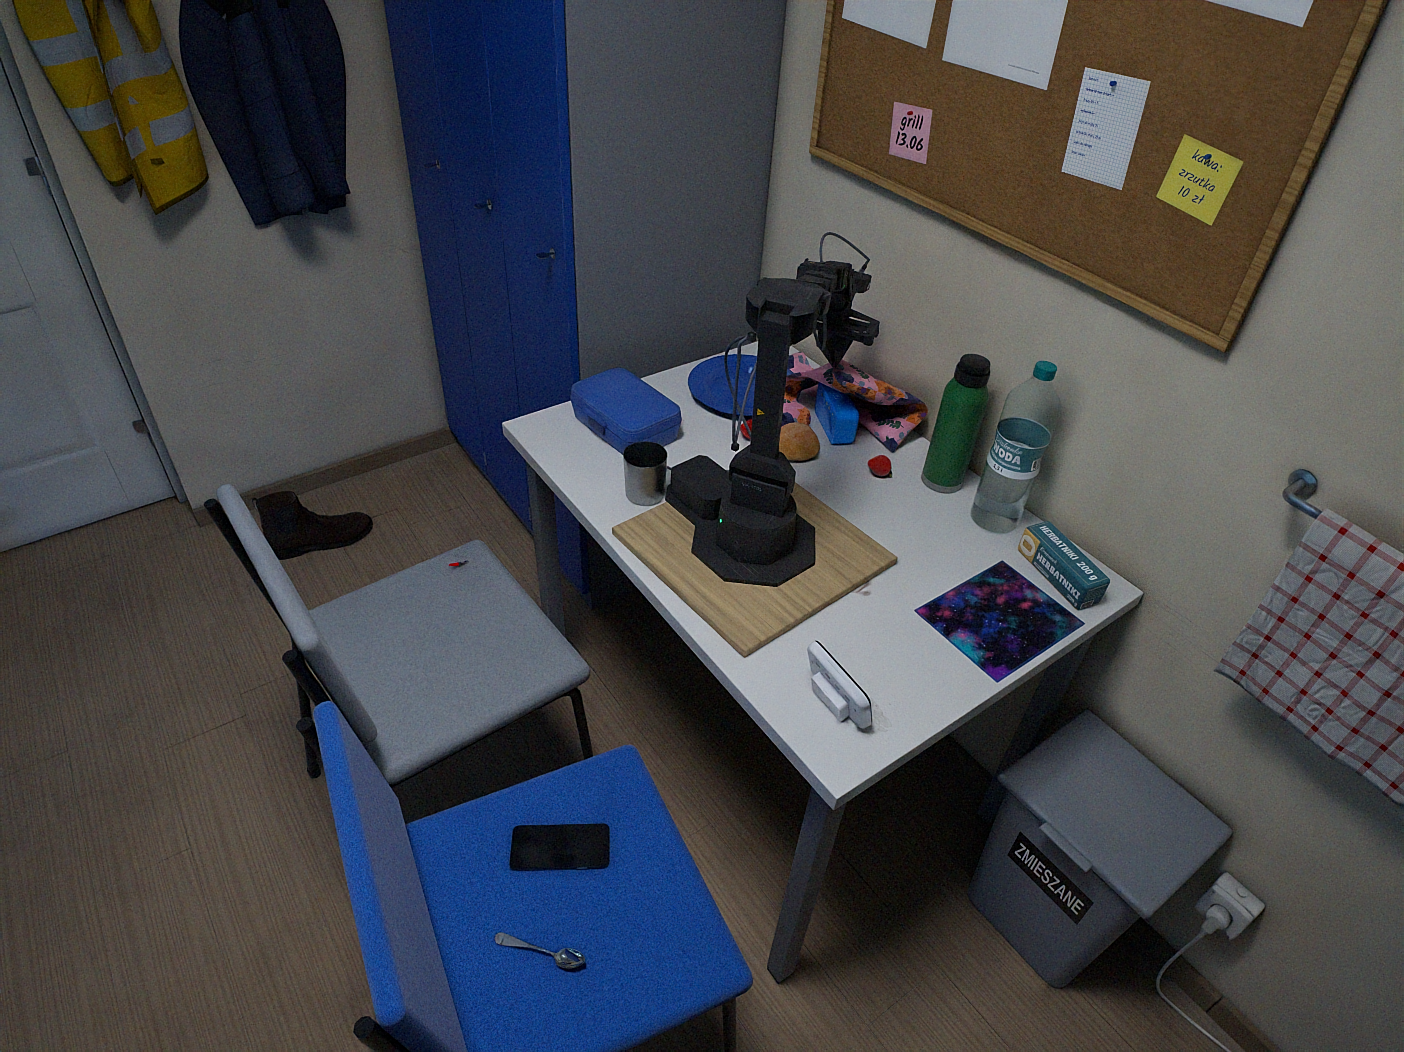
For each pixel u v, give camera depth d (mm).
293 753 1975
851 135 1621
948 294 1582
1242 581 1296
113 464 2454
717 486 1495
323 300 2383
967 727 1972
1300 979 1438
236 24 1807
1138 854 1406
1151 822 1453
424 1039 884
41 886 1695
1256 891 1459
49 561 2390
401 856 1129
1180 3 1070
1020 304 1460
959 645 1340
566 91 1500
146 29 1710
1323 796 1297
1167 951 1662
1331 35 948
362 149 2216
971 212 1461
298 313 2362
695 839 1871
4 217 1969
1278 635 1200
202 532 2514
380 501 2659
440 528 2580
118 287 2058
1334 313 1064
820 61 1609
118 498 2517
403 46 2018
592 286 1767
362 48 2078
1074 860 1402
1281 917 1432
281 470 2600
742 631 1320
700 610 1350
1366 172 979
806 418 1744
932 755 2063
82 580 2343
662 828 1372
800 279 1308
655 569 1416
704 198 1803
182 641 2203
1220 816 1472
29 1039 1479
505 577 1775
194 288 2165
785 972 1617
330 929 1678
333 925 1684
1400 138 938
